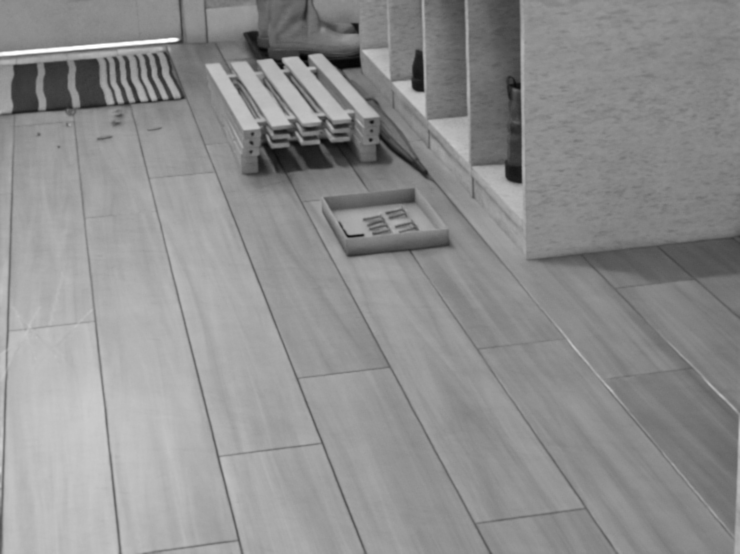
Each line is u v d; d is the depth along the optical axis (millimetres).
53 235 2785
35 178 3119
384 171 3060
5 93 3773
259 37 4077
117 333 2347
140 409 2095
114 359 2256
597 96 2494
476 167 2847
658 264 2518
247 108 3178
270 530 1781
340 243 2667
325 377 2166
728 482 1838
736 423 1980
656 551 1702
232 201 2924
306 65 3860
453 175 3015
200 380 2175
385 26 3788
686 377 2114
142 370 2215
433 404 2070
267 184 3014
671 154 2550
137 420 2064
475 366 2178
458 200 2870
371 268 2559
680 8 2473
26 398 2144
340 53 3942
